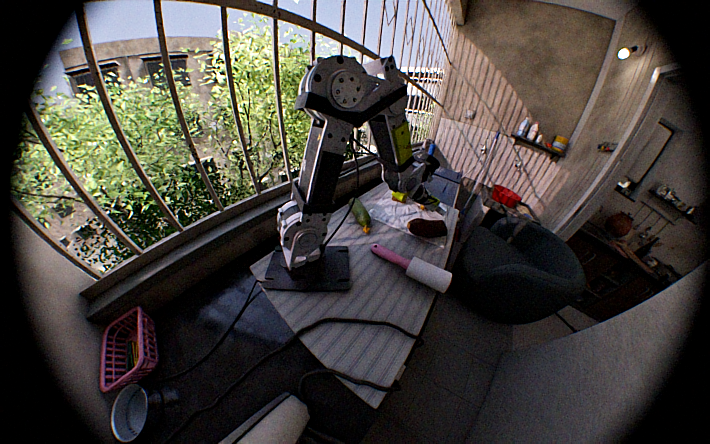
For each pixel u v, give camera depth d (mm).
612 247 452
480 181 1606
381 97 168
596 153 460
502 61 846
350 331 238
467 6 697
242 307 243
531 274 523
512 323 656
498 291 661
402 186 313
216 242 275
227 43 151
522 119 1007
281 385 154
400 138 228
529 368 382
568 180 737
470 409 421
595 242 535
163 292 186
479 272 820
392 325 241
